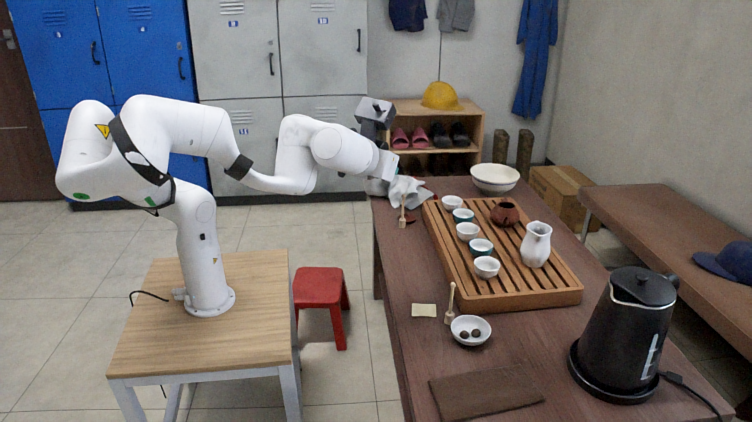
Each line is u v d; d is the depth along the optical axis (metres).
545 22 2.672
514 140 3.085
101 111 0.687
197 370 0.887
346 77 2.343
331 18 2.202
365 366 1.536
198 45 2.188
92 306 1.772
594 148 2.522
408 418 1.182
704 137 1.685
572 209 2.288
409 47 2.741
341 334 1.575
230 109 2.352
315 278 1.654
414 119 2.930
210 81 2.275
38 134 2.492
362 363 1.549
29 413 1.286
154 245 2.227
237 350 0.935
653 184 1.918
